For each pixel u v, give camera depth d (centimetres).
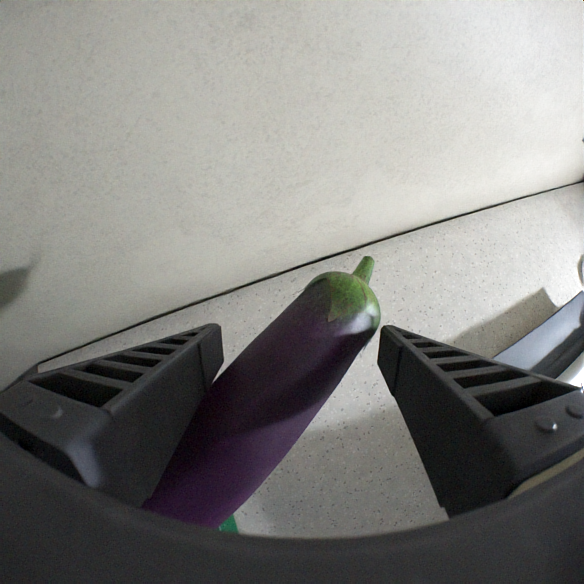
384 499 23.4
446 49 11.5
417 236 35.1
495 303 30.0
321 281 9.6
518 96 15.2
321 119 16.6
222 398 7.5
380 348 9.5
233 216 23.5
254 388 7.6
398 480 24.1
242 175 19.5
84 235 18.0
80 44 6.1
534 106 16.3
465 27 9.4
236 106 13.9
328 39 10.8
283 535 22.9
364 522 22.5
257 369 7.9
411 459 24.8
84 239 18.4
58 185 12.9
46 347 31.9
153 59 9.1
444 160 23.6
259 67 11.8
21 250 15.3
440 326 30.2
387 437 26.3
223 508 6.4
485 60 11.9
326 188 23.8
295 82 13.3
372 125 18.0
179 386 6.3
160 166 15.9
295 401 7.6
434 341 7.4
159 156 15.1
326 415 28.2
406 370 7.0
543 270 30.4
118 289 26.8
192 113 13.2
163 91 11.1
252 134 16.3
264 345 8.5
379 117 17.3
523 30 8.0
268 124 15.9
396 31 10.4
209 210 21.7
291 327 8.6
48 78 6.6
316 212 26.8
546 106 16.0
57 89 7.5
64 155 11.3
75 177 13.2
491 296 30.4
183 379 6.6
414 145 20.9
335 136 18.3
